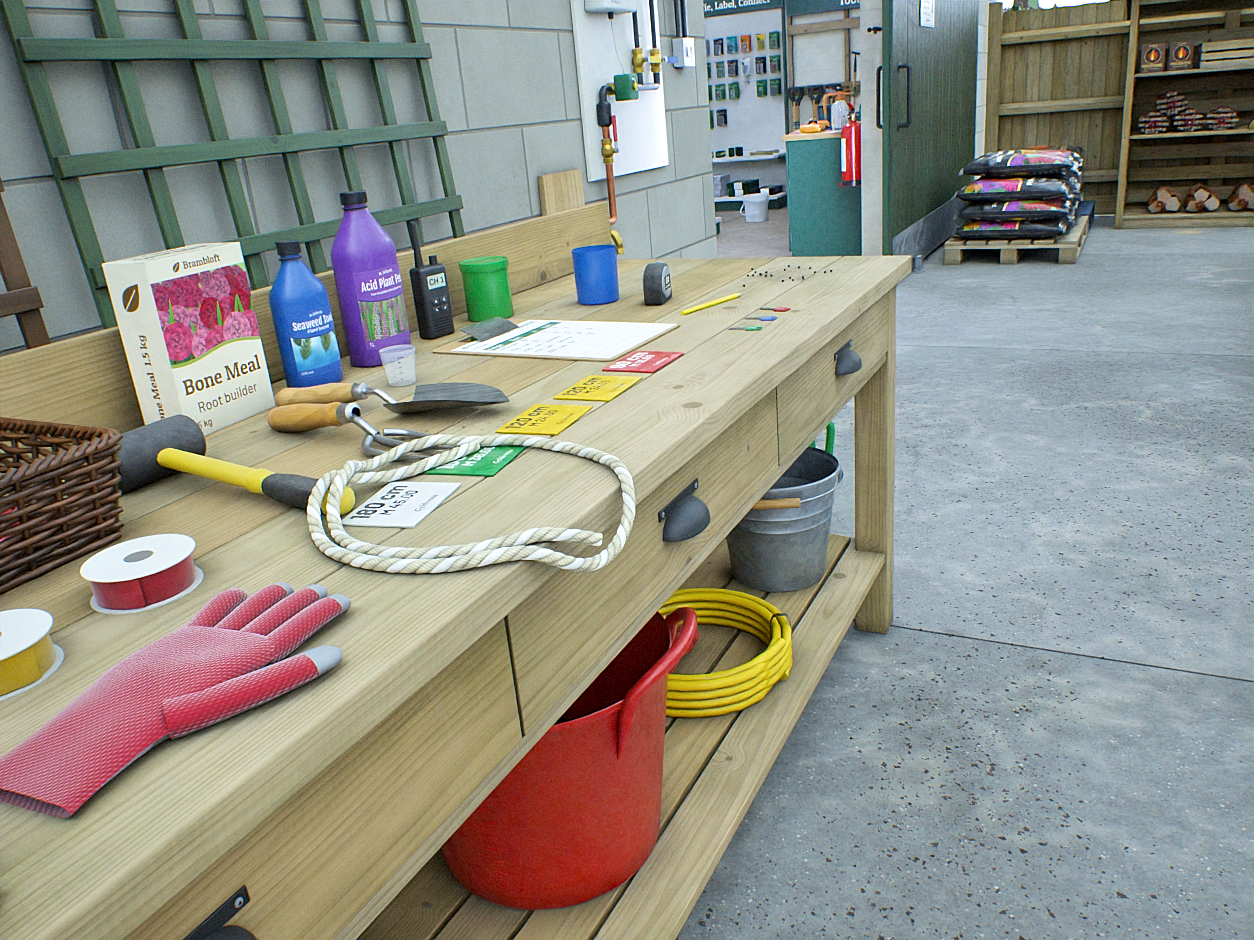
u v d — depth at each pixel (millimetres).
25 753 543
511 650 800
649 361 1299
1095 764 1689
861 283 1699
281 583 712
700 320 1526
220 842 514
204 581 770
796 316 1493
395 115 1960
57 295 1415
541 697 846
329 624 684
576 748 1118
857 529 2093
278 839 584
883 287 1741
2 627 660
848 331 1645
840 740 1818
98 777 522
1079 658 1998
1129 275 5570
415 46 1993
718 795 1405
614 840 1211
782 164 10530
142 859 473
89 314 1461
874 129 5938
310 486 882
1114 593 2231
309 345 1300
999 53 7756
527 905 1223
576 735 1110
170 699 569
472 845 1199
